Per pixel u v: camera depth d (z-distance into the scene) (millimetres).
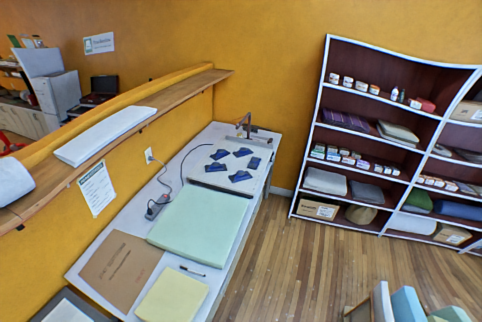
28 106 3056
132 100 1239
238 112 2399
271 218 2480
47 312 763
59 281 848
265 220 2453
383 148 2018
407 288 1053
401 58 1497
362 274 1817
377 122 1867
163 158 1745
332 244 2167
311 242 2200
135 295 867
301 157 2435
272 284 1800
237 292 1727
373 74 1689
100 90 2837
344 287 1719
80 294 986
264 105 2258
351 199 2100
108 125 937
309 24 1672
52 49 2628
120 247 1091
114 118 1004
